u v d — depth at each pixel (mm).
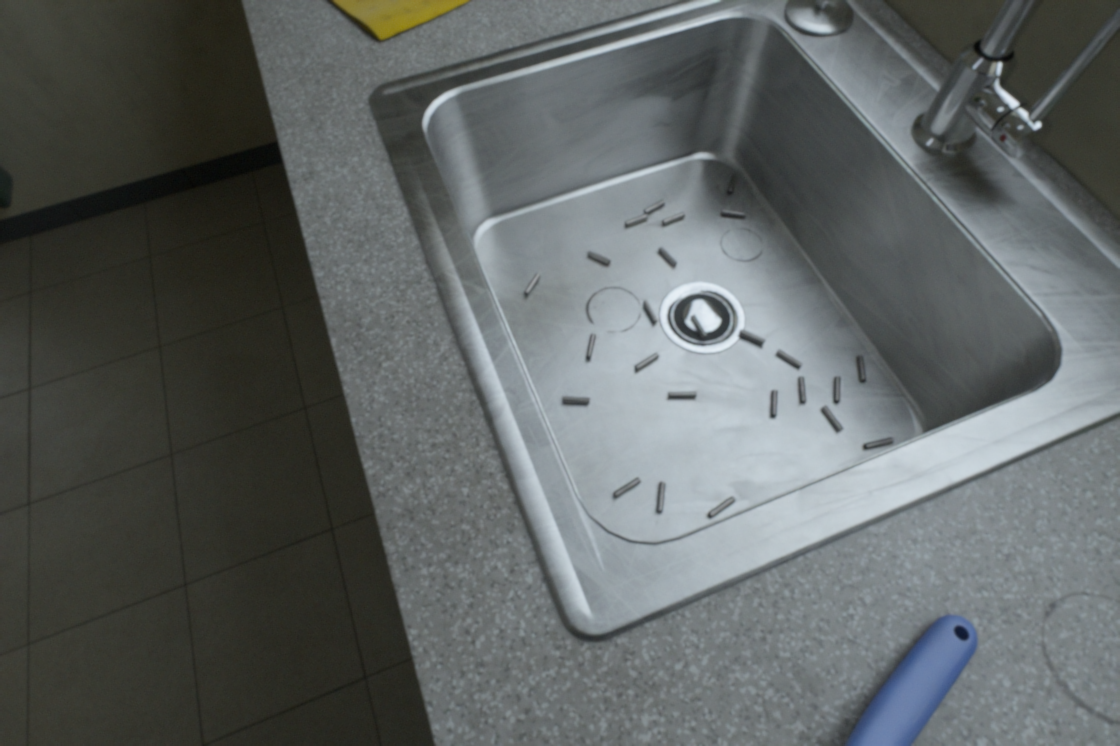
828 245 684
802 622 387
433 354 484
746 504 594
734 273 719
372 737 1162
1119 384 452
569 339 684
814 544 405
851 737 341
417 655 385
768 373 658
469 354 478
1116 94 497
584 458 620
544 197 772
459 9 685
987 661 374
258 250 1709
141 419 1481
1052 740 354
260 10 695
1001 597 390
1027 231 518
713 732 361
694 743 359
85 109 1544
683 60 690
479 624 392
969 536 408
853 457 612
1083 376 456
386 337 492
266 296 1636
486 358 477
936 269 560
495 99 644
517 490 428
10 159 1574
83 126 1574
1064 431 435
